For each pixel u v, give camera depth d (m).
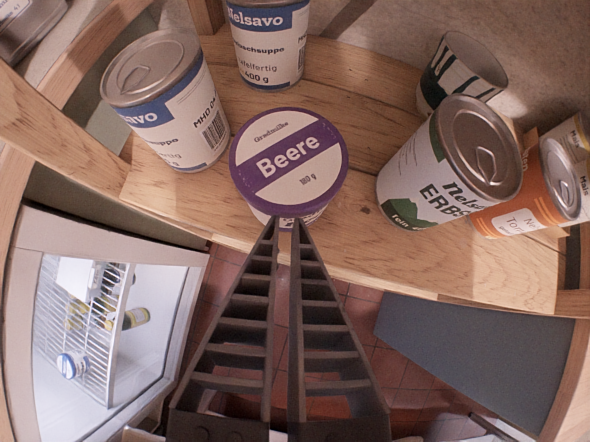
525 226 0.150
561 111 0.189
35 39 0.131
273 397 0.847
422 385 0.876
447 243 0.208
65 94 0.154
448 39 0.163
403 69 0.258
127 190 0.204
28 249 0.157
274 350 0.898
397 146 0.228
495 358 0.306
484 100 0.162
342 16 0.224
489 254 0.208
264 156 0.136
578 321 0.160
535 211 0.131
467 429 0.800
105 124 0.269
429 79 0.187
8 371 0.102
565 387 0.133
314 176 0.134
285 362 0.888
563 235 0.196
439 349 0.487
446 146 0.106
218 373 0.859
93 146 0.149
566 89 0.155
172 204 0.203
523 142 0.251
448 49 0.145
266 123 0.141
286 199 0.131
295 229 0.118
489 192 0.107
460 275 0.202
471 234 0.212
